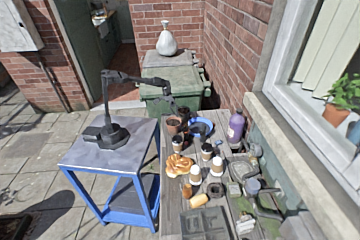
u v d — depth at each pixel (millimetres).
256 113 924
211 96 2130
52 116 2844
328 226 522
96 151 1101
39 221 1624
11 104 3143
